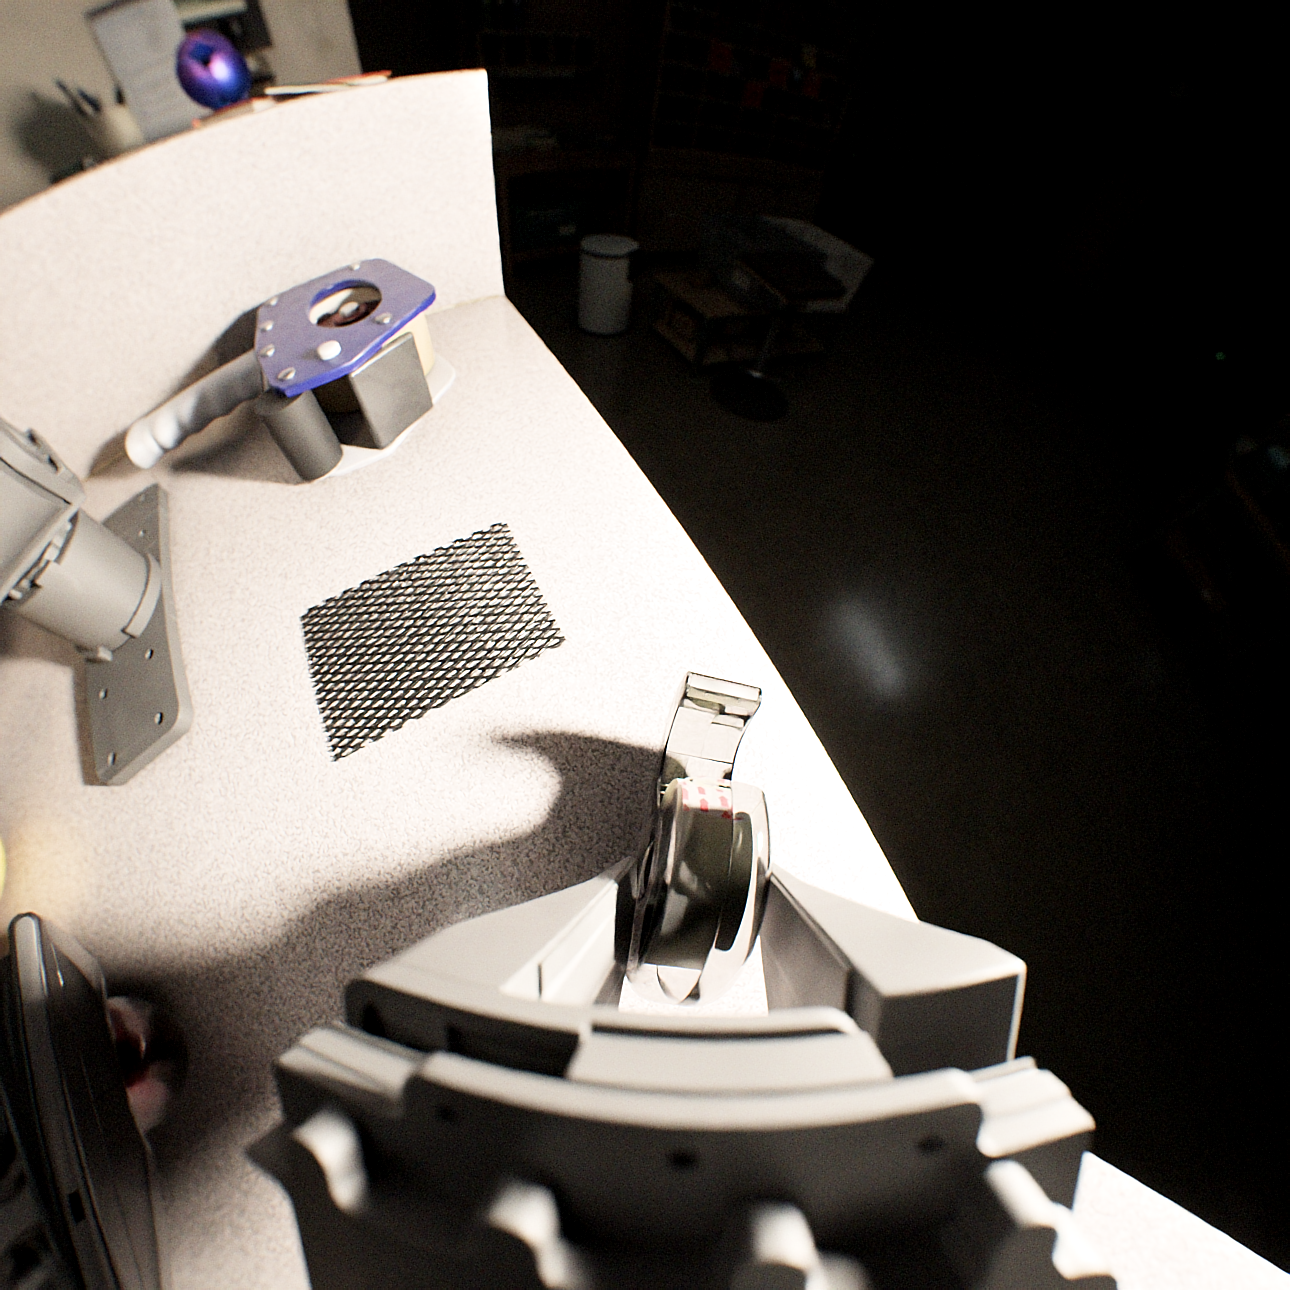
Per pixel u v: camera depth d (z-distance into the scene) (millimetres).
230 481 205
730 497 1440
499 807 155
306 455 185
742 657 189
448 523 203
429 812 151
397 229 217
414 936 131
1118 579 1634
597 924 73
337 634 175
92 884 106
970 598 1396
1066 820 1070
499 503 211
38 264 89
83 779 124
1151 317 4768
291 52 336
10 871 93
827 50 1190
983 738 1170
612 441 235
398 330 180
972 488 1678
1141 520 1985
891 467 1635
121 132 228
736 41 1117
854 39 1129
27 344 110
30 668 137
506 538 201
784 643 1234
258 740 151
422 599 186
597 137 1462
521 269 2115
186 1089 81
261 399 160
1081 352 3627
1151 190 1500
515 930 59
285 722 156
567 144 1444
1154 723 1279
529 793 158
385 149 163
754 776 169
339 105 126
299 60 355
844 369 1938
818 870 155
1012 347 2796
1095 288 2490
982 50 2281
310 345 167
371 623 178
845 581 1350
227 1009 102
